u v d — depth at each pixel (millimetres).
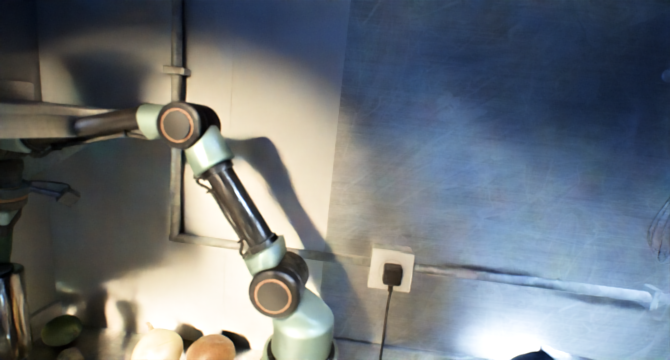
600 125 544
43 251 641
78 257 662
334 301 639
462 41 532
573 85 534
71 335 615
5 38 524
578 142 551
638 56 520
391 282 554
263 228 404
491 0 518
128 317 682
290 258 429
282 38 554
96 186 629
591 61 526
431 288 620
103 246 653
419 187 584
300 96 571
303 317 396
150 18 561
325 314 425
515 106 547
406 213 595
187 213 627
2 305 461
